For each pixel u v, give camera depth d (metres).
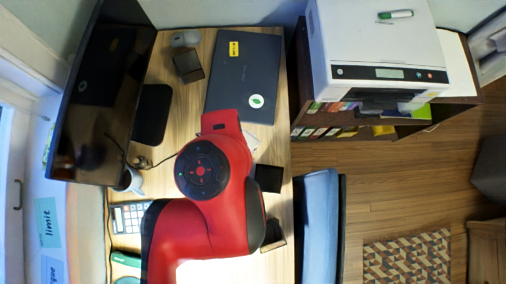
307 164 1.603
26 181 0.593
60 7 0.604
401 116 1.177
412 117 1.176
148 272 0.315
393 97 0.804
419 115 1.177
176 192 0.849
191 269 0.759
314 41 0.807
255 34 0.942
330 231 0.672
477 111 1.670
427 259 1.448
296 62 1.006
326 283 0.644
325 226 0.690
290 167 0.864
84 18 0.737
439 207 1.528
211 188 0.317
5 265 0.479
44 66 0.554
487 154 1.487
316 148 1.623
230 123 0.471
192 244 0.353
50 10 0.563
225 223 0.339
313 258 0.732
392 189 1.562
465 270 1.421
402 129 1.492
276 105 0.908
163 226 0.362
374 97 0.788
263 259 0.802
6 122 0.556
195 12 0.928
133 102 0.771
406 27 0.732
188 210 0.370
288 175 0.858
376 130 1.530
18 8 0.447
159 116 0.890
